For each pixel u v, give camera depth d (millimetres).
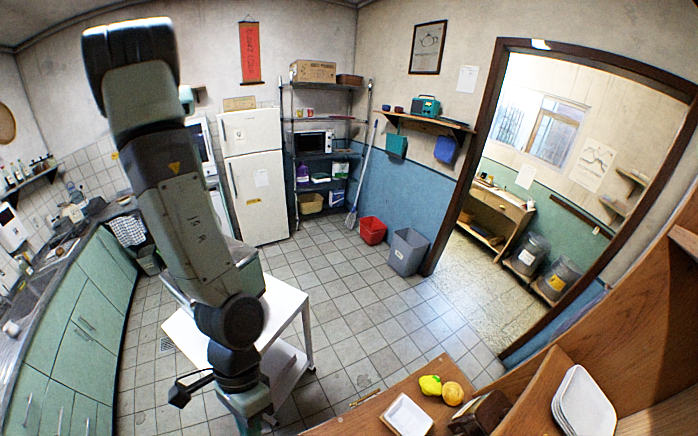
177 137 133
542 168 1623
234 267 221
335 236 2508
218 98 1484
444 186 1490
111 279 1321
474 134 1070
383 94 1609
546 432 175
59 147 877
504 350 1361
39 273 718
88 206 1244
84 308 926
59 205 975
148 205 142
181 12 745
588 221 1320
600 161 995
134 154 112
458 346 1508
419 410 464
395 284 1976
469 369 1364
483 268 2239
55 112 671
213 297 199
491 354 1443
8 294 488
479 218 2708
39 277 697
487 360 1407
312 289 1890
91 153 1126
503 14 459
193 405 1114
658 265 97
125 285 1529
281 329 702
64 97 653
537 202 1837
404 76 1311
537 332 1066
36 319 508
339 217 2856
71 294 824
